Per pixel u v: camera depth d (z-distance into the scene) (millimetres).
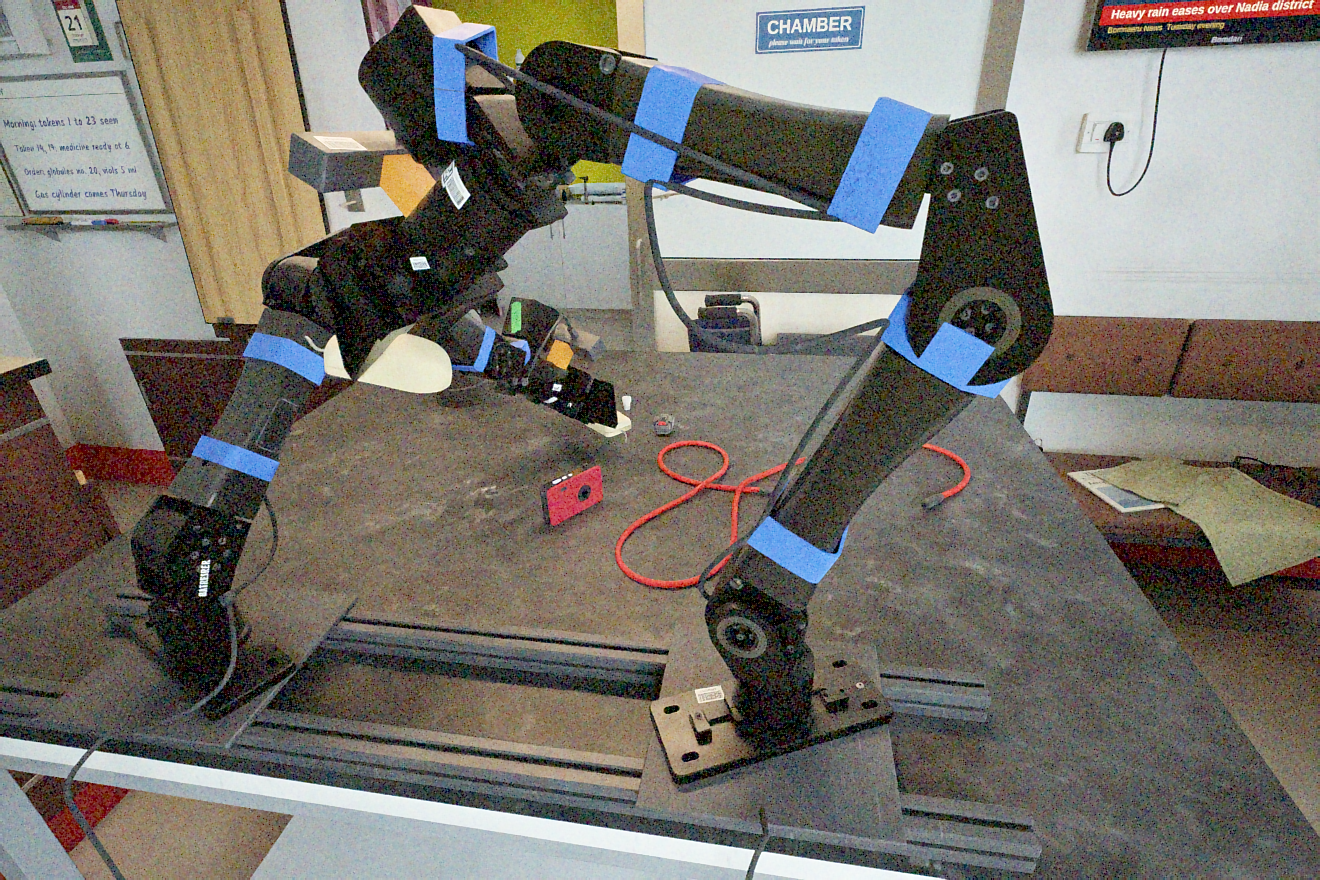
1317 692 1696
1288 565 1601
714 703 550
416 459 1058
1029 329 316
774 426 1125
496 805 525
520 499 939
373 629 666
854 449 389
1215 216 1678
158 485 2861
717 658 608
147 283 2405
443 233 429
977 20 1562
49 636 716
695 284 1959
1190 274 1747
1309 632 1882
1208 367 1763
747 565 456
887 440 379
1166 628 675
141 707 578
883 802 479
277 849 1179
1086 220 1737
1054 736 565
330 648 684
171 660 604
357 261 447
